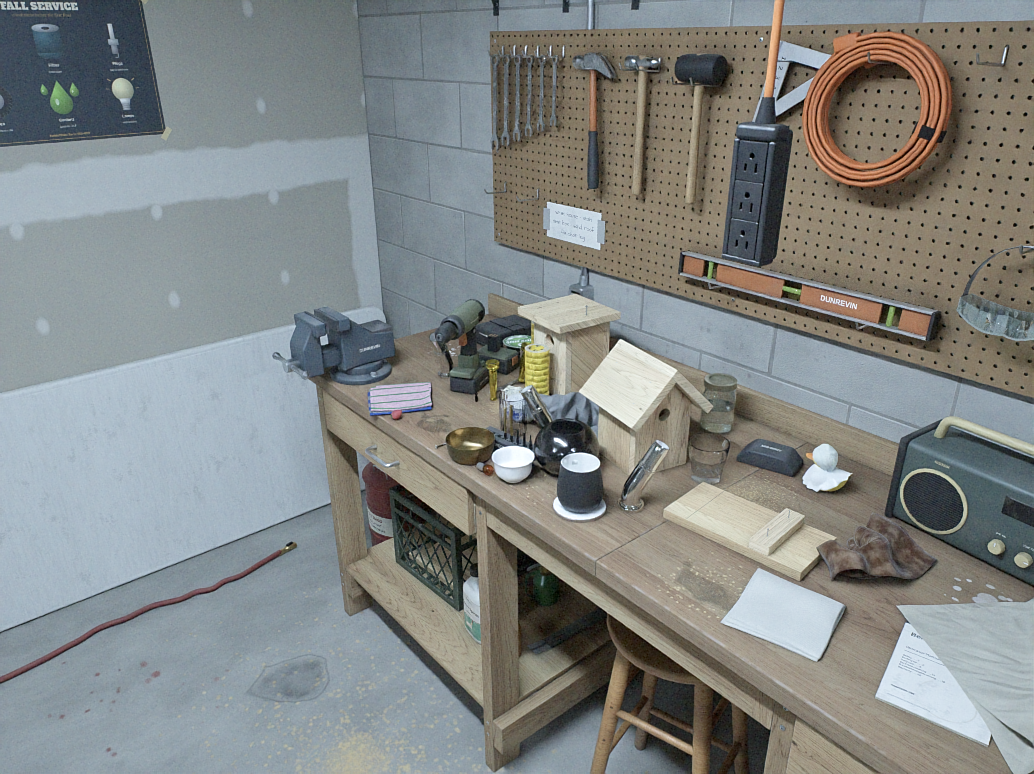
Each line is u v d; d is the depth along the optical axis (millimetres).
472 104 2428
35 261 2399
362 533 2503
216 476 2879
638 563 1378
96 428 2595
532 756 2073
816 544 1391
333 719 2194
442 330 1860
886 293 1535
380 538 2776
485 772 2030
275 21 2627
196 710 2229
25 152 2295
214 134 2615
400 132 2789
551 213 2236
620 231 2046
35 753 2101
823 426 1733
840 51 1408
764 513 1483
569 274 2288
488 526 1705
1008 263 1352
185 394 2757
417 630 2227
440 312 2911
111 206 2485
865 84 1458
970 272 1404
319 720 2191
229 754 2091
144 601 2665
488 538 1729
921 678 1120
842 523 1483
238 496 2945
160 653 2438
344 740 2128
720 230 1800
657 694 2263
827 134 1478
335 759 2071
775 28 753
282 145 2773
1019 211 1322
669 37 1767
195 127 2571
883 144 1462
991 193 1343
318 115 2822
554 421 1661
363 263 3129
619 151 1975
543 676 2061
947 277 1437
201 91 2548
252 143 2704
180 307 2722
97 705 2250
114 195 2481
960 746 1018
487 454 1697
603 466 1689
